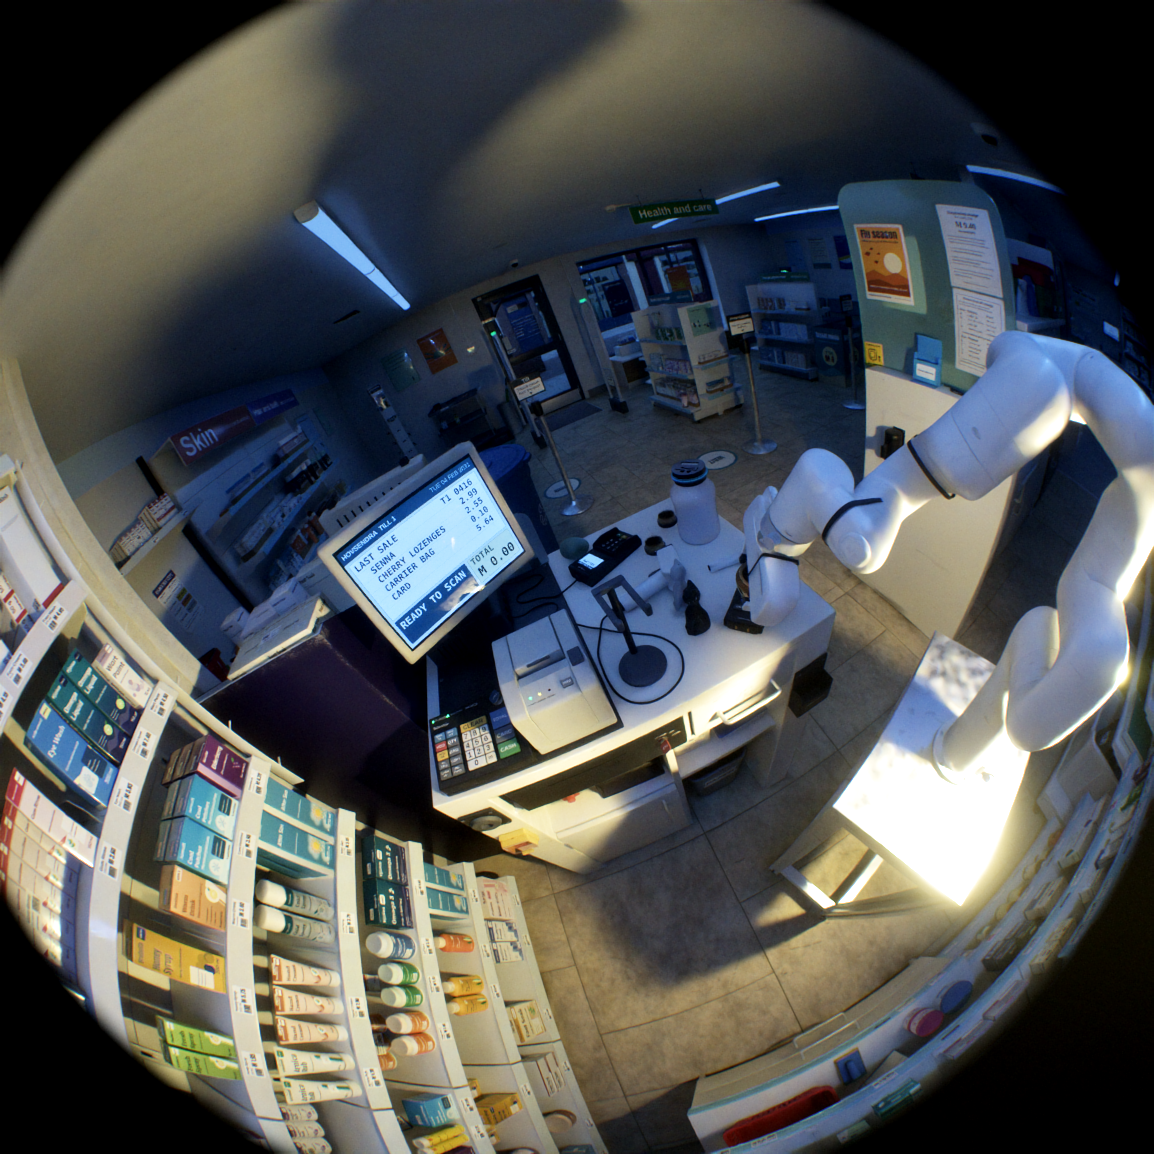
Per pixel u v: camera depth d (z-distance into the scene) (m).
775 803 1.138
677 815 1.020
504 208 1.651
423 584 0.622
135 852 0.275
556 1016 0.767
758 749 1.097
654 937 0.931
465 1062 0.442
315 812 0.598
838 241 3.413
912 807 0.352
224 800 0.411
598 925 1.025
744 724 0.897
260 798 0.470
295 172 0.476
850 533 0.334
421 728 0.785
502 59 0.313
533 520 2.285
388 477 0.649
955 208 0.306
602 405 5.252
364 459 5.052
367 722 0.735
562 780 0.663
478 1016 0.569
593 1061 0.586
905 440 1.045
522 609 0.944
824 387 3.503
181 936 0.226
